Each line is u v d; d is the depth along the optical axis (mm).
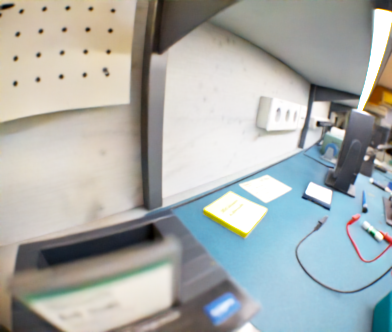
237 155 413
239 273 171
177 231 140
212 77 279
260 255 195
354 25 103
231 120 352
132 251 57
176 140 282
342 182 344
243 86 338
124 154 232
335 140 612
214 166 370
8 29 69
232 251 202
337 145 608
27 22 80
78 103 153
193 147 312
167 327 68
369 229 210
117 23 141
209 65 265
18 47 86
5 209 136
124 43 157
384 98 2130
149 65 179
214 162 365
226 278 101
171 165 295
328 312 109
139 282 58
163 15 156
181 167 311
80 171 198
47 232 186
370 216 257
